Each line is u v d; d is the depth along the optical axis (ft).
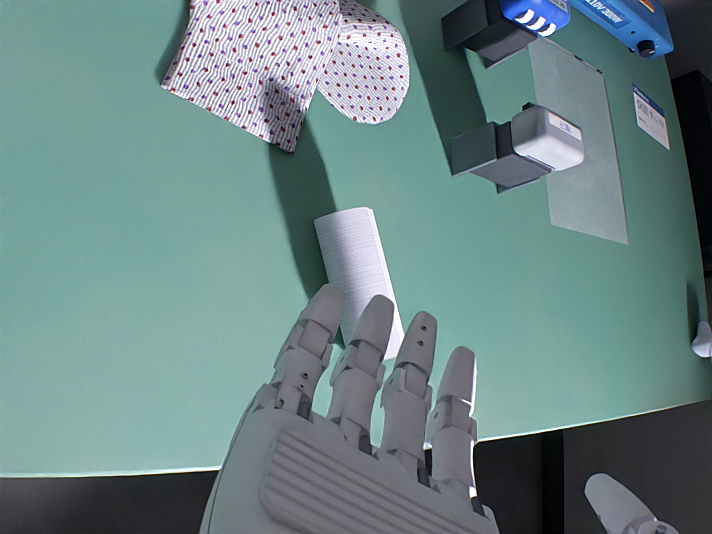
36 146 0.803
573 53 1.825
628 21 1.902
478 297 1.320
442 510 0.415
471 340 1.283
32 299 0.770
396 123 1.258
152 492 3.384
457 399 0.674
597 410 1.548
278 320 1.006
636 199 1.904
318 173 1.110
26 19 0.812
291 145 1.066
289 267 1.037
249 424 0.439
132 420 0.827
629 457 4.848
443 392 0.682
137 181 0.894
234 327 0.954
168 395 0.868
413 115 1.295
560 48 1.776
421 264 1.230
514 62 1.589
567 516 5.290
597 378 1.570
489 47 1.390
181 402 0.878
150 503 3.362
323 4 1.111
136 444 0.824
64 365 0.782
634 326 1.748
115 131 0.883
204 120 0.982
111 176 0.869
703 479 4.226
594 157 1.768
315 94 1.138
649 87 2.189
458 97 1.404
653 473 4.624
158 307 0.883
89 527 3.109
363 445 0.502
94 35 0.881
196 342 0.910
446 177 1.324
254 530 0.311
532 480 5.490
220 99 0.994
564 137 1.173
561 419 1.440
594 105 1.840
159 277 0.892
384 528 0.352
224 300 0.952
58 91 0.834
